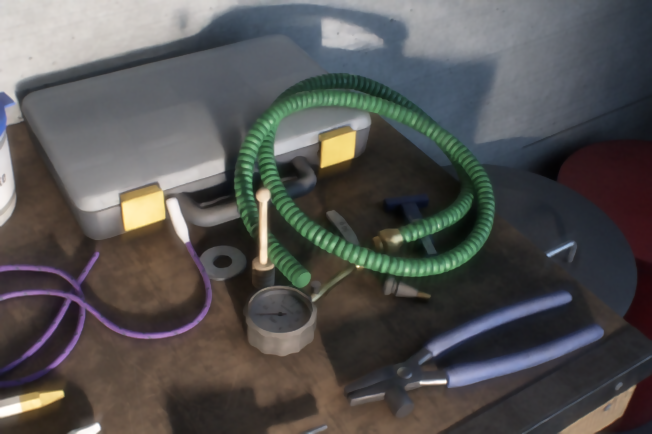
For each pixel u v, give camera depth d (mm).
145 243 825
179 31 1015
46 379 699
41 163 910
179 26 1011
